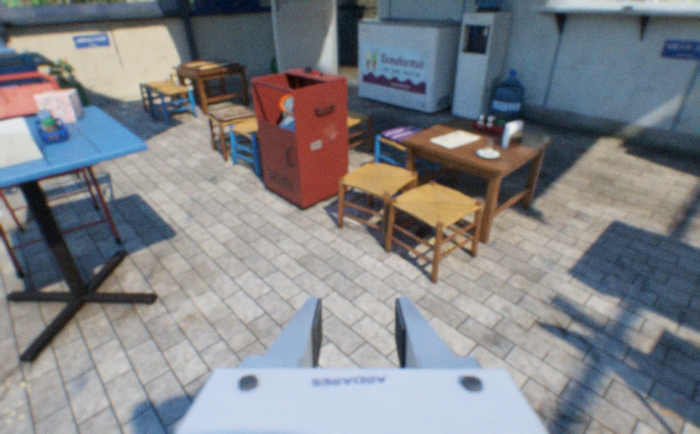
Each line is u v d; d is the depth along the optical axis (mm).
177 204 2460
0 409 1272
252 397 109
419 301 1670
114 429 1207
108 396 1306
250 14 5432
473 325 1548
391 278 1804
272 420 100
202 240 2104
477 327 1539
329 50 5486
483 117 2241
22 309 1671
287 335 164
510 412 102
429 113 4053
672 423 1193
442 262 1901
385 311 1623
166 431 1199
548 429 1184
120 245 2076
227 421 100
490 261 1901
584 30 3224
